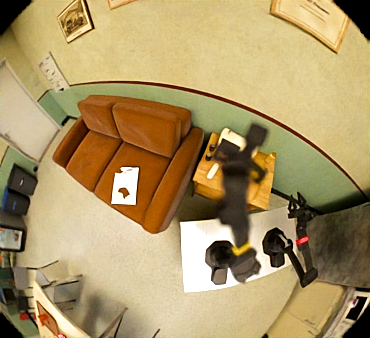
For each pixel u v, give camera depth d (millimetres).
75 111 1610
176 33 381
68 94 1171
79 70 729
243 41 317
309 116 433
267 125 664
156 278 1044
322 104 325
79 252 1103
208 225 763
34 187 1392
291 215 464
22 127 1028
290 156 755
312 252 755
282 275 939
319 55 157
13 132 851
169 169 840
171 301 932
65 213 1284
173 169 830
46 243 1081
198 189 1209
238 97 605
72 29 284
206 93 677
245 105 628
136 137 953
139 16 298
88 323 632
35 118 1259
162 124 755
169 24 337
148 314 847
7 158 794
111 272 1044
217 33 328
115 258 1114
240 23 243
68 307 689
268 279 952
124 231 1233
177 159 856
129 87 839
